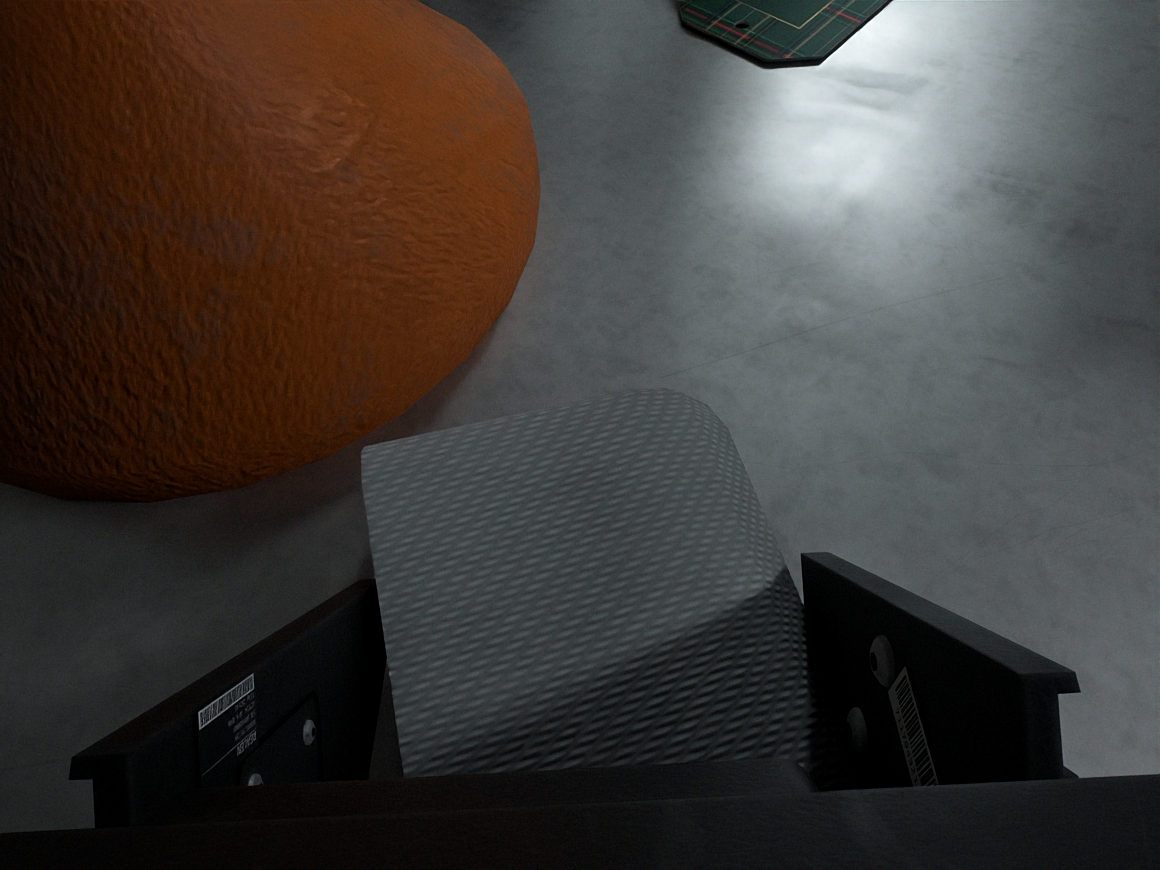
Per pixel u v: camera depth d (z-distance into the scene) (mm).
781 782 64
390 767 144
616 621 124
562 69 240
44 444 163
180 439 162
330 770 109
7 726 151
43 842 54
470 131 190
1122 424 172
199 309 158
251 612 160
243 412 163
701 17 247
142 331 157
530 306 195
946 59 235
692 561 128
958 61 234
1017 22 242
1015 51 235
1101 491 164
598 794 64
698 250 202
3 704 153
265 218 160
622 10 253
